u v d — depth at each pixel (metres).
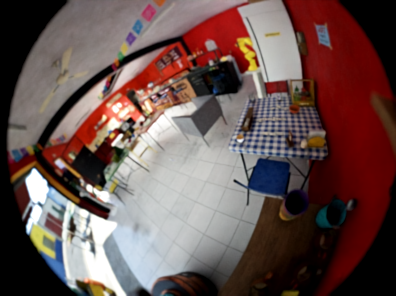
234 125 2.295
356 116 0.181
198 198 1.576
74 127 3.427
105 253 1.289
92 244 1.566
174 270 0.902
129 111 6.900
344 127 0.297
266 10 0.583
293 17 0.480
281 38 0.783
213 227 1.195
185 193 1.735
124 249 1.311
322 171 0.583
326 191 0.439
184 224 1.370
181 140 2.838
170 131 3.496
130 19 0.915
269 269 0.237
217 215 1.287
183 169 2.124
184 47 4.107
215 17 2.585
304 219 0.309
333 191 0.346
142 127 2.738
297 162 1.207
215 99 2.001
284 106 0.963
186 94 4.016
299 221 0.317
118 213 2.065
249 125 0.985
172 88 3.640
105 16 0.479
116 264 1.058
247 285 0.217
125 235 1.550
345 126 0.286
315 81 0.654
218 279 0.693
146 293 0.065
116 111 6.169
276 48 0.916
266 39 0.890
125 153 2.145
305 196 0.242
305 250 0.214
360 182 0.134
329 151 0.494
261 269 0.253
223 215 1.255
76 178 1.957
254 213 1.103
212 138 2.340
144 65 5.457
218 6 1.791
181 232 1.297
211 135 2.421
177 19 1.887
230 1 1.546
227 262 0.823
